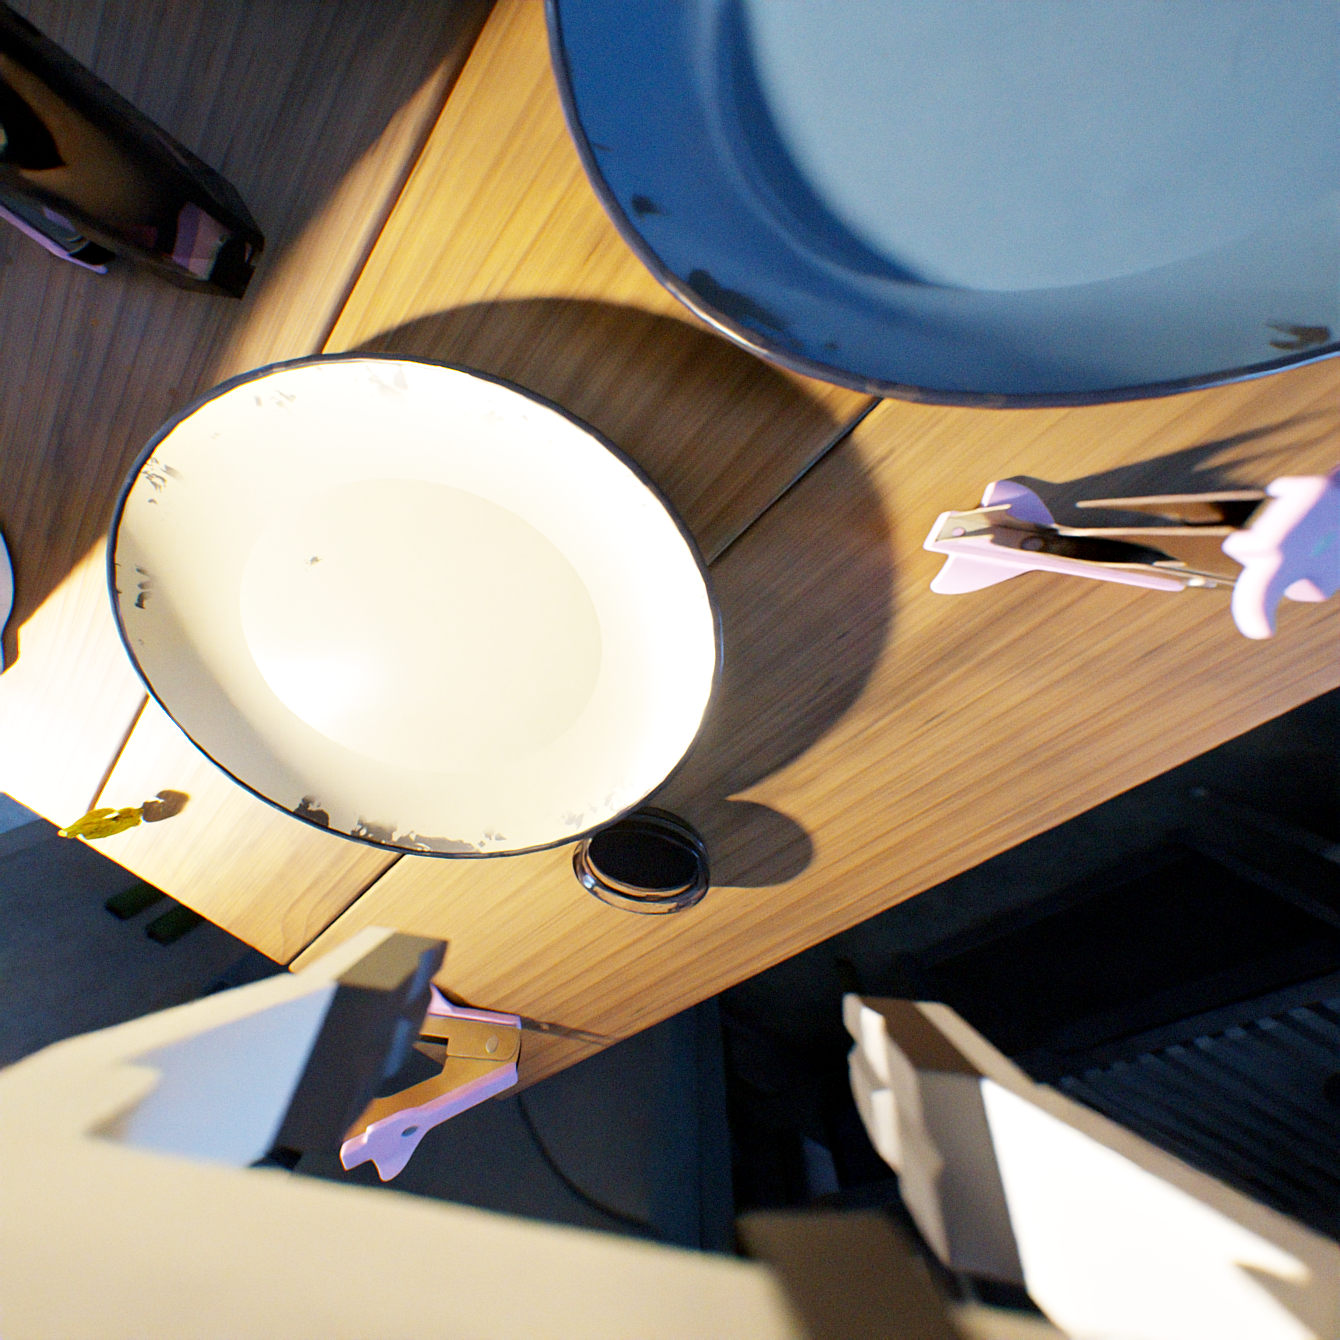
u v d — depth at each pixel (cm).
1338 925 59.9
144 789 18.1
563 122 9.0
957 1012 102.1
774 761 12.1
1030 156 7.5
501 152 9.3
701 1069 59.6
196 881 19.3
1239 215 7.2
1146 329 7.3
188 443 11.2
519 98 9.0
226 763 14.3
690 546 9.2
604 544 10.4
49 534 15.1
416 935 6.2
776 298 8.1
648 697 11.2
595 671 12.0
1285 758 74.1
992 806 11.3
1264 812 69.6
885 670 10.8
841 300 8.2
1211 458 8.5
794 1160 118.4
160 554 12.8
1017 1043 101.2
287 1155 72.4
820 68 7.7
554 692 12.4
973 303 8.1
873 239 8.2
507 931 16.2
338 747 14.6
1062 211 7.6
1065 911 89.3
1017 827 11.3
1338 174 6.9
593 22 7.4
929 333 8.0
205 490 12.0
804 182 8.2
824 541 10.2
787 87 7.9
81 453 13.8
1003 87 7.3
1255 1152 63.7
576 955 15.9
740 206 8.2
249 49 9.7
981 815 11.4
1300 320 6.8
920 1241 62.3
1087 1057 67.7
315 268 10.8
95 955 97.7
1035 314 7.8
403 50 9.2
